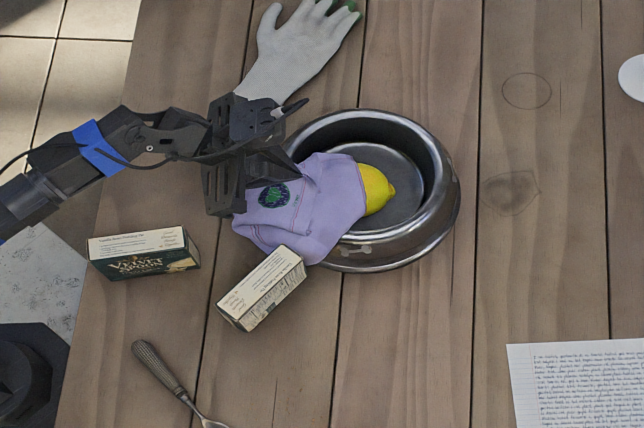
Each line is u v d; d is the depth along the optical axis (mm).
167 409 971
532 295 1004
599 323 989
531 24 1140
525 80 1109
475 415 956
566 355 976
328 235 954
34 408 1143
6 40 2033
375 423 957
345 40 1142
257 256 1035
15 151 1924
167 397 976
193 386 980
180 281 1026
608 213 1038
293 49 1115
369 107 1103
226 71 1131
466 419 955
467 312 999
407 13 1153
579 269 1013
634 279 1006
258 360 988
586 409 953
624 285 1004
